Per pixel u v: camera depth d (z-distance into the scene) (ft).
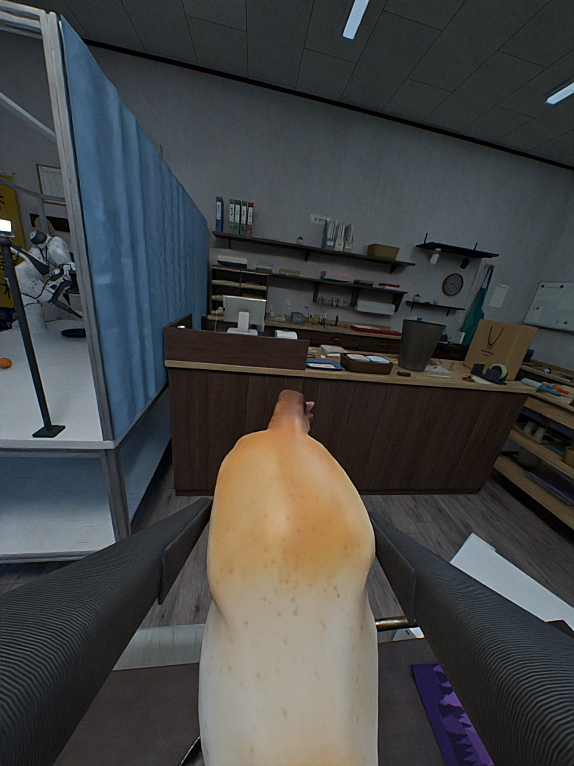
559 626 1.314
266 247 9.599
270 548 0.202
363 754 0.172
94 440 2.682
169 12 6.006
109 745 0.821
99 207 2.116
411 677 1.069
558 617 2.968
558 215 10.532
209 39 6.599
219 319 8.872
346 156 8.860
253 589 0.193
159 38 6.740
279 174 8.808
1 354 4.535
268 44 6.537
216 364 4.112
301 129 8.424
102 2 5.937
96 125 1.988
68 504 3.826
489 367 5.704
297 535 0.208
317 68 7.078
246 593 0.192
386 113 8.476
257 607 0.189
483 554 3.647
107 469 2.865
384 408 4.906
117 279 2.508
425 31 5.690
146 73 7.457
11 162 7.787
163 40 6.787
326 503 0.232
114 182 2.344
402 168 9.207
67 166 1.863
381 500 5.736
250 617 0.188
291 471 0.252
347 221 9.623
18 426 2.733
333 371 4.541
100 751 0.808
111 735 0.840
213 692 0.185
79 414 3.094
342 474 0.278
